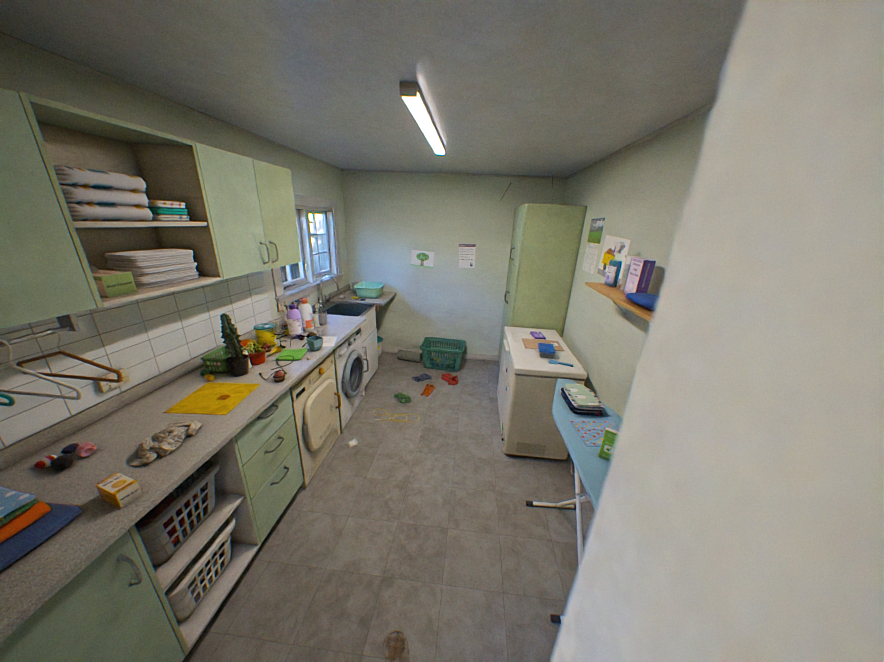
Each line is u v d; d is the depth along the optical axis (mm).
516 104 1469
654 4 778
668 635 135
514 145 2232
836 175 84
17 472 1129
